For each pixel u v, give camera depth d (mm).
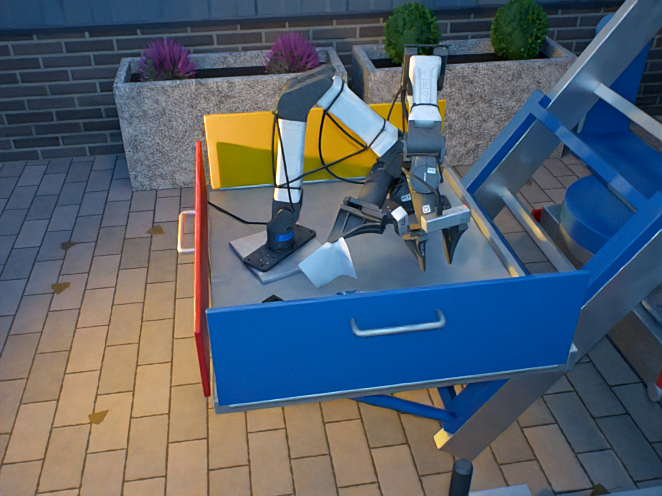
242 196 1817
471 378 1235
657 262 1309
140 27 2894
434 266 1535
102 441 1753
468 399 1458
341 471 1671
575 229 1586
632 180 1608
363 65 2868
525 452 1718
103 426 1796
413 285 1474
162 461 1699
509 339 1196
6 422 1809
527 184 2937
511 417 1502
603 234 1516
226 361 1115
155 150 2806
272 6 2941
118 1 2827
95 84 3006
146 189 2899
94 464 1692
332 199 1801
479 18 3124
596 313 1360
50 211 2760
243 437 1763
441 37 3146
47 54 2901
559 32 3228
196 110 2738
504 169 1793
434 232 1658
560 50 3004
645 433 1768
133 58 2925
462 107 2926
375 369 1183
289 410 1841
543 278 1128
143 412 1837
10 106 2999
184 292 2293
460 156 3063
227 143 1775
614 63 1670
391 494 1614
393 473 1665
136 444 1745
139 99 2674
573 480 1645
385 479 1650
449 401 1506
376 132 1362
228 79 2693
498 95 2922
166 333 2114
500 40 2936
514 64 2853
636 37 1641
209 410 1842
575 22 3212
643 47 1659
